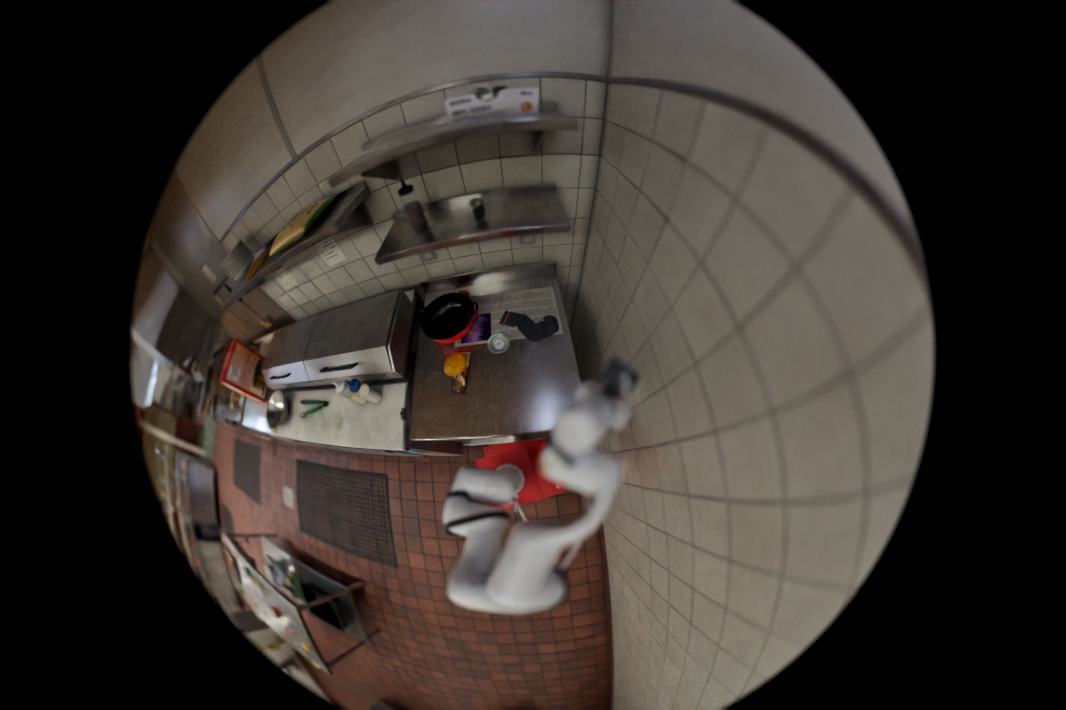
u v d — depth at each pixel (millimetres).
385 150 352
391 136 450
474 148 590
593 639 790
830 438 98
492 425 830
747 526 210
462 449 1487
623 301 767
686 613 254
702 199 292
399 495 1431
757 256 215
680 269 425
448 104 333
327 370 747
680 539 412
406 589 1017
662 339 550
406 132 457
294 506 1202
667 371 540
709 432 377
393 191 659
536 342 983
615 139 503
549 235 1002
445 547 1253
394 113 385
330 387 908
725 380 329
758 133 107
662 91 225
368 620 724
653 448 628
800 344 162
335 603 572
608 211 727
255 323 955
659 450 588
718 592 197
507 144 595
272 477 1298
